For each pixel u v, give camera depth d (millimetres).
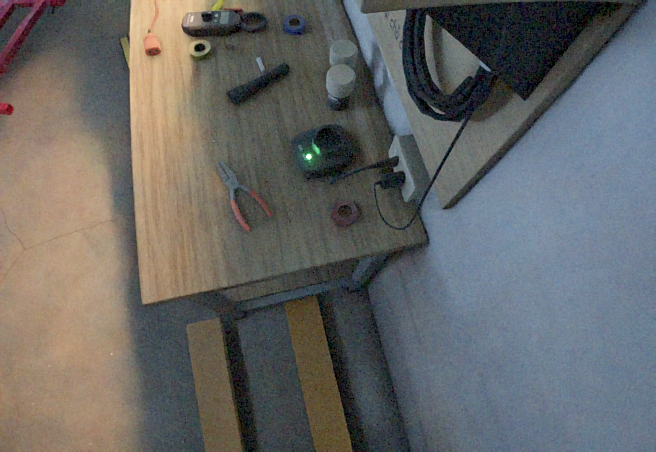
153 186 737
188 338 1308
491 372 573
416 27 463
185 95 816
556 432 421
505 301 497
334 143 741
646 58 227
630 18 228
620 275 297
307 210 732
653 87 228
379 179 762
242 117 801
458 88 390
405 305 985
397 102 734
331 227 722
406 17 463
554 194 363
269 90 828
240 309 1273
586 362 355
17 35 1742
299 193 744
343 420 1235
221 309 1108
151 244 696
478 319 586
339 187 752
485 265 532
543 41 266
